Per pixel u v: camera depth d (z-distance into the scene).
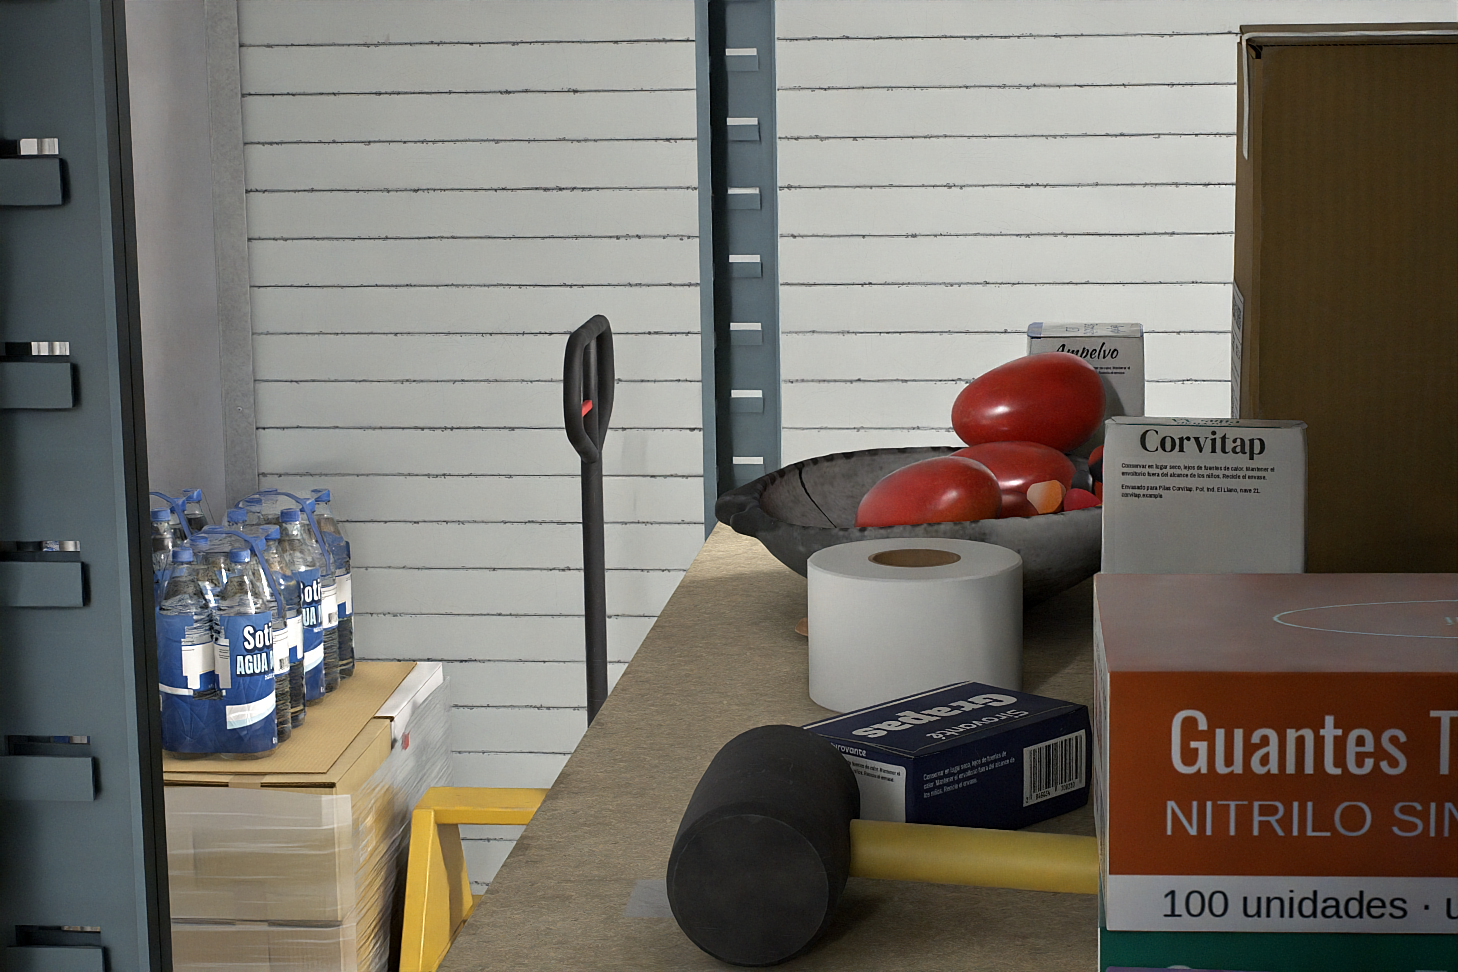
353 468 5.473
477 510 5.461
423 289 5.403
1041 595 1.505
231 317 5.436
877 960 1.044
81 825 0.622
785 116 5.281
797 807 1.034
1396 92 1.498
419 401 5.438
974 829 1.072
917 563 1.401
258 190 5.407
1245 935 0.846
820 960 1.045
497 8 5.305
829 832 1.039
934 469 1.462
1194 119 5.206
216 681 4.838
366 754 4.925
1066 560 1.470
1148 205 5.239
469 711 5.526
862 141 5.274
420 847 5.030
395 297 5.411
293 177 5.395
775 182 1.785
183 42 5.483
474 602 5.490
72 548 4.652
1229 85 5.190
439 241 5.386
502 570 5.474
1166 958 0.850
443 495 5.463
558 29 5.299
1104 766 0.859
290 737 4.975
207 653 4.835
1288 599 0.916
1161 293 5.262
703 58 1.744
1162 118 5.211
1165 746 0.836
